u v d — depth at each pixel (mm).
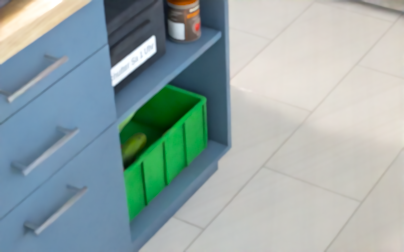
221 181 2630
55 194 1893
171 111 2553
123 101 2115
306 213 2517
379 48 3147
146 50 2180
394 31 3229
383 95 2933
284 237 2447
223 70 2416
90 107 1899
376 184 2603
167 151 2380
